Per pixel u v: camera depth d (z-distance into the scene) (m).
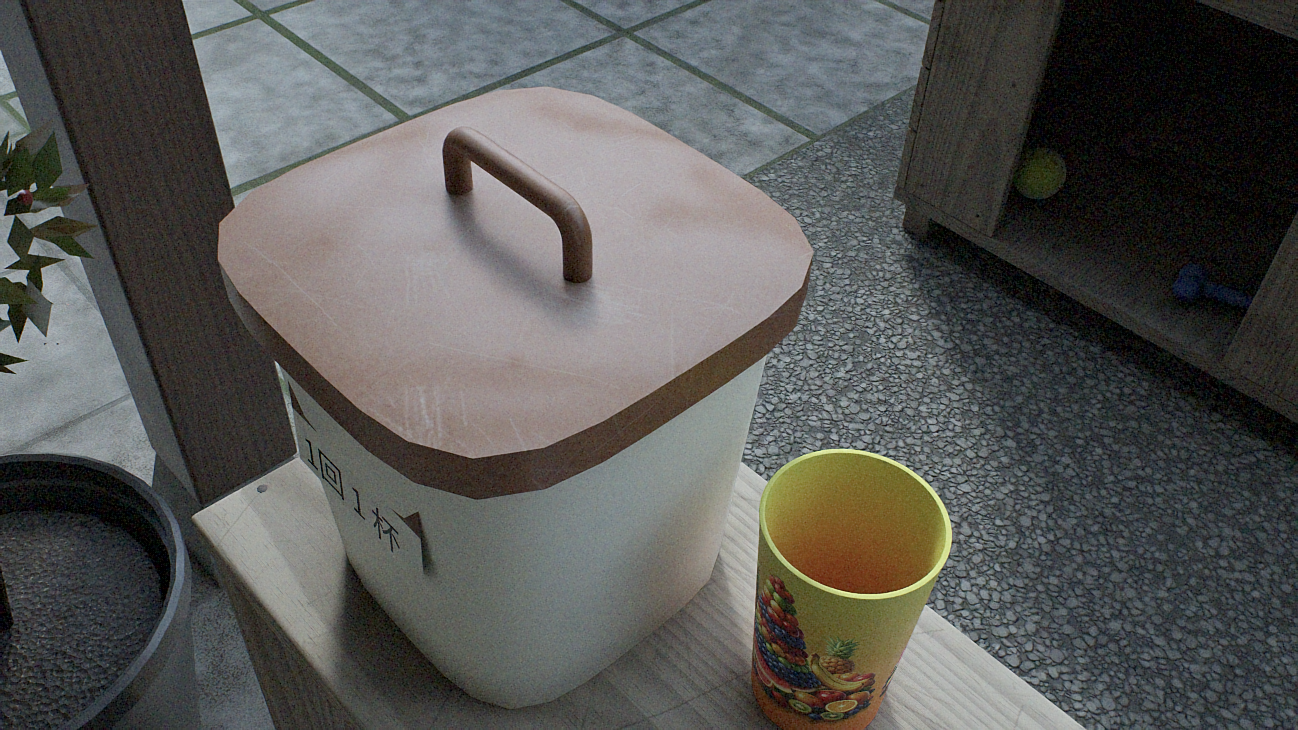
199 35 1.893
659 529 0.526
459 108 0.563
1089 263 1.408
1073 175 1.547
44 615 0.828
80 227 0.670
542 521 0.454
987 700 0.572
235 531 0.633
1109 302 1.355
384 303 0.453
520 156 0.531
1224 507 1.224
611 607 0.540
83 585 0.849
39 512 0.901
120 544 0.878
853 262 1.510
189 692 0.882
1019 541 1.182
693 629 0.597
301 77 1.805
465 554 0.468
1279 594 1.144
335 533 0.634
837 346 1.389
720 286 0.467
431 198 0.505
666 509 0.518
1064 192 1.517
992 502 1.219
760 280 0.472
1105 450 1.278
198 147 0.858
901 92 1.830
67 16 0.745
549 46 1.903
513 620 0.502
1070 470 1.255
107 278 0.902
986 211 1.425
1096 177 1.546
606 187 0.515
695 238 0.490
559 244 0.484
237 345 0.981
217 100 1.748
